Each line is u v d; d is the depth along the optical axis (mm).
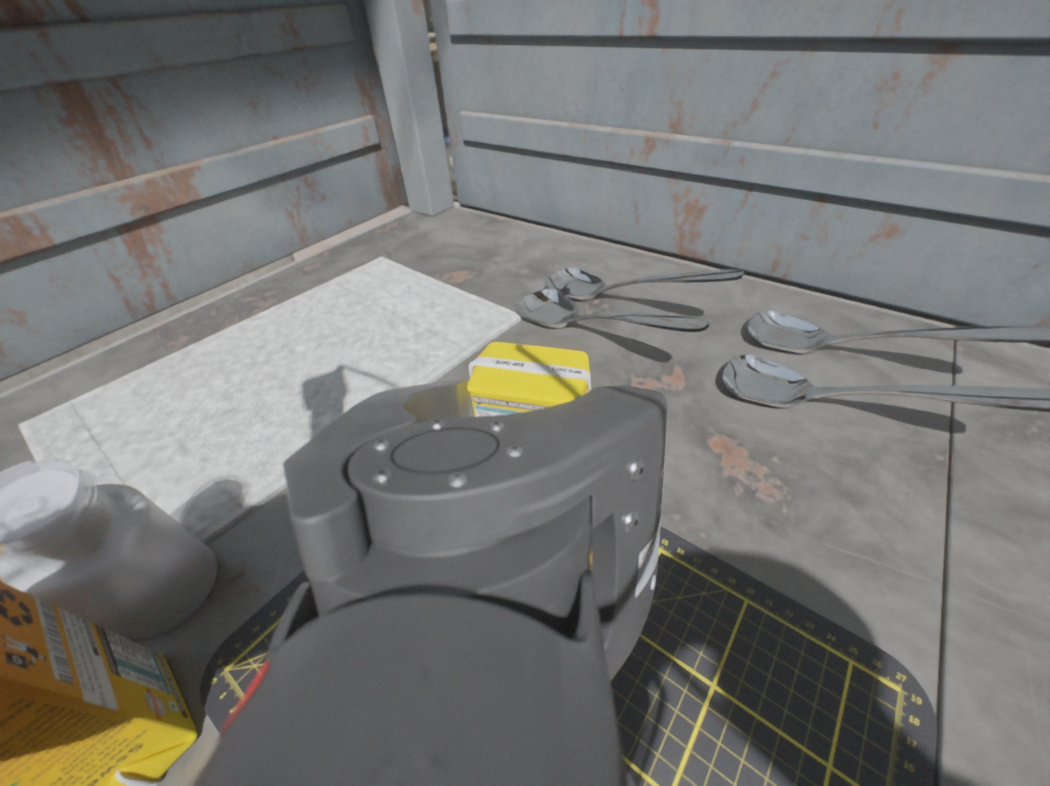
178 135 433
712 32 380
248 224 514
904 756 186
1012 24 289
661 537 263
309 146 531
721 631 224
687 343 405
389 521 82
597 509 102
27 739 144
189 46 411
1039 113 307
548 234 593
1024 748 189
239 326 451
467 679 55
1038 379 352
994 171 333
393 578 77
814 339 391
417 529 81
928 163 352
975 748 189
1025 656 213
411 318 448
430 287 493
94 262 419
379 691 52
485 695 54
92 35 361
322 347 418
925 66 325
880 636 222
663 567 250
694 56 401
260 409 359
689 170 455
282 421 347
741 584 241
